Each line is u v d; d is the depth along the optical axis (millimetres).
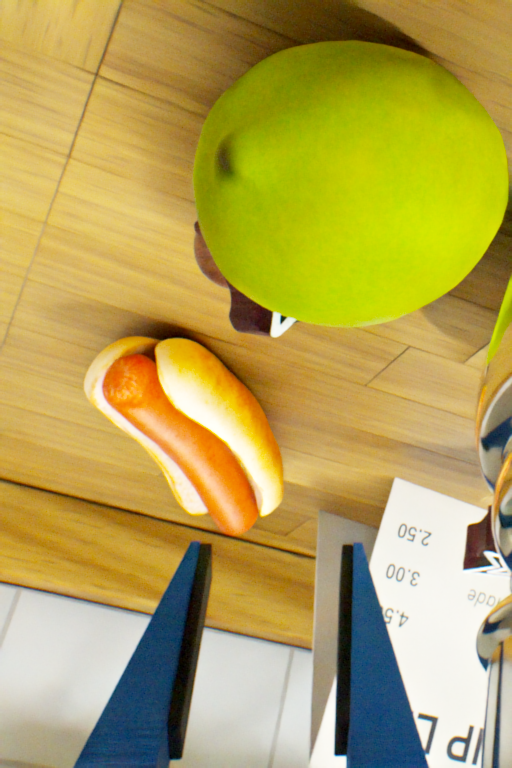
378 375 374
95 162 283
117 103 261
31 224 313
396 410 397
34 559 497
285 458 450
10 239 322
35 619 496
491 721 66
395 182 190
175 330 361
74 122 269
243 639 538
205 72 248
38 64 252
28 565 494
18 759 463
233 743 509
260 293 204
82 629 504
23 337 378
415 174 192
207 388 339
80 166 285
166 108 261
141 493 508
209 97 256
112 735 136
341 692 148
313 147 190
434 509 462
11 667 481
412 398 387
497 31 227
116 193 295
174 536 534
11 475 506
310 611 547
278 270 196
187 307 346
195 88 253
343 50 203
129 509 531
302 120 191
